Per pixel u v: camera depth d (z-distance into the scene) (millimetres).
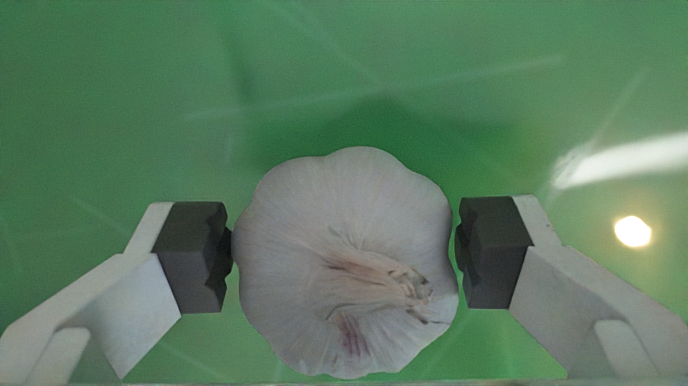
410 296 73
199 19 163
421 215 88
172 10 163
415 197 90
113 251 195
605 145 158
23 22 171
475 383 53
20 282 206
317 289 77
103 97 176
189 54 167
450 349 188
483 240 82
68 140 183
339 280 76
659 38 147
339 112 166
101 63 172
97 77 174
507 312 181
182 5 162
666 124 154
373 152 92
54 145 184
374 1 154
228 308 196
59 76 176
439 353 190
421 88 161
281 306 83
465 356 189
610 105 155
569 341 79
